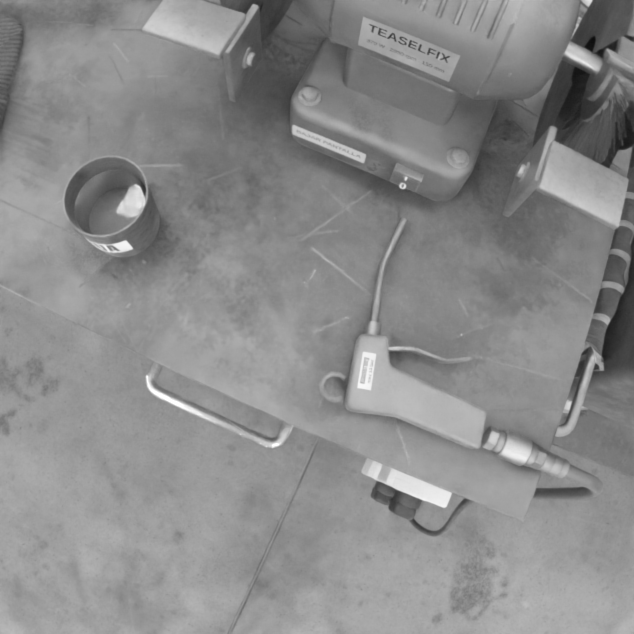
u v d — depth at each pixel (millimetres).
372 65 421
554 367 480
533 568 1267
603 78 352
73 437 1291
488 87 363
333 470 1304
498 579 1259
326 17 364
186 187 502
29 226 488
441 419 444
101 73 526
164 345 470
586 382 544
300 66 536
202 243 491
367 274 491
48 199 494
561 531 1290
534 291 495
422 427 450
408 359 476
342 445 458
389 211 505
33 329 1344
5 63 515
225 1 381
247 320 478
